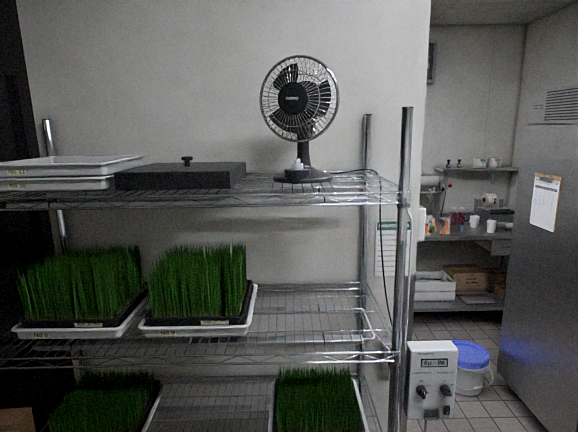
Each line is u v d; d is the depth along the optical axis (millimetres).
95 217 1369
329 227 1384
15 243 1388
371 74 1272
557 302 2139
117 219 1371
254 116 1298
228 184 959
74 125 1299
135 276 1229
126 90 1276
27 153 1313
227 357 1494
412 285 1434
